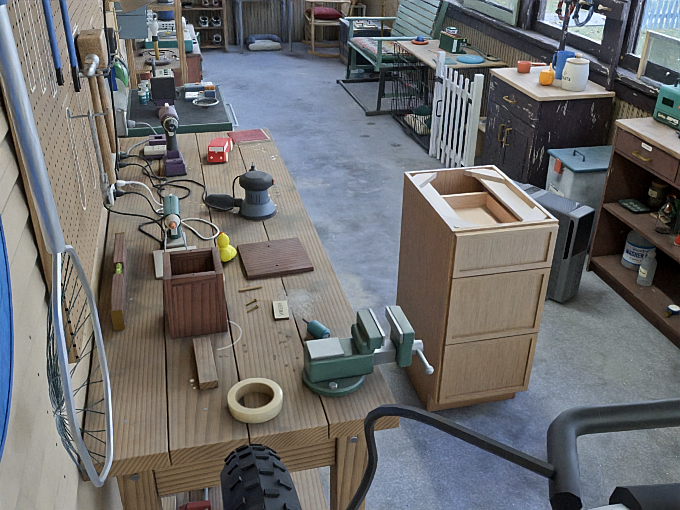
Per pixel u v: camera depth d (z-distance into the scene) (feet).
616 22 12.448
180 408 4.447
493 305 7.776
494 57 16.818
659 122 10.576
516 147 13.004
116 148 5.480
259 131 9.227
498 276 7.549
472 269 7.438
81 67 5.387
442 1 19.627
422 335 8.572
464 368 8.143
